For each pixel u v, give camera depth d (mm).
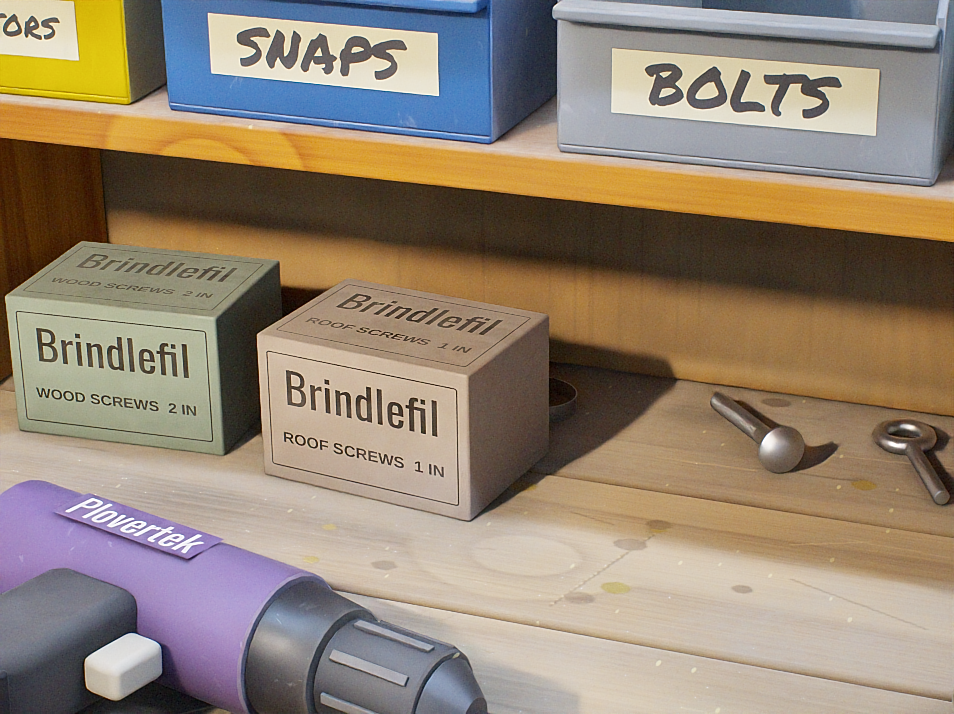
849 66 806
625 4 826
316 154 893
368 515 1004
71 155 1191
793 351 1114
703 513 1002
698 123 835
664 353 1141
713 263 1111
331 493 1026
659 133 842
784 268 1098
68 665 805
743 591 933
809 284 1097
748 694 856
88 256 1118
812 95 815
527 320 1028
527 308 1160
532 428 1041
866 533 982
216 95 910
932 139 806
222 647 810
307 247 1197
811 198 822
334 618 805
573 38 840
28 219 1158
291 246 1200
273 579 820
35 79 940
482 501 1004
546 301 1154
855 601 924
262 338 1015
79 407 1079
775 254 1097
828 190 818
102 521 865
